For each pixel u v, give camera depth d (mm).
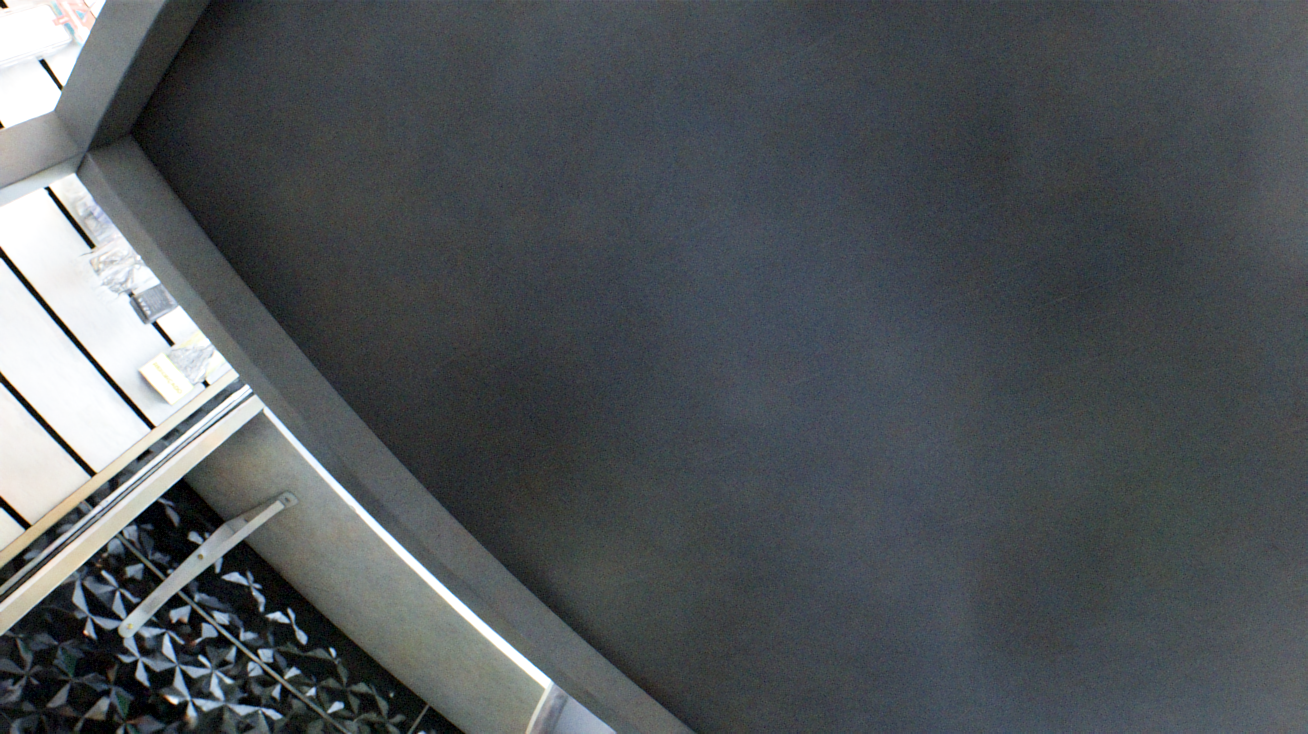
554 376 606
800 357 577
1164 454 606
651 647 821
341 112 479
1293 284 522
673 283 548
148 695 718
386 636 997
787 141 485
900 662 784
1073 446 606
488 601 735
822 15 441
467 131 487
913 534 672
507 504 706
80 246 727
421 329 589
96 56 402
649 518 693
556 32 448
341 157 500
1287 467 607
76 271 718
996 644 753
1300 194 488
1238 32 437
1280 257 512
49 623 631
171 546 806
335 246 547
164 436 834
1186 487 623
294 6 433
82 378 706
